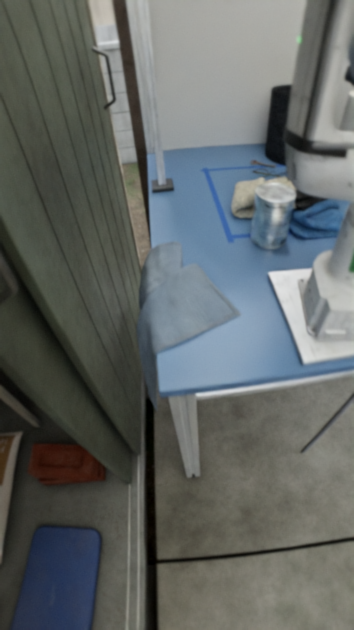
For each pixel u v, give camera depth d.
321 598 0.758
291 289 0.543
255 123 0.971
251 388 0.494
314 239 0.653
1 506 0.860
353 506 0.901
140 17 0.529
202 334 0.506
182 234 0.685
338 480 0.959
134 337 1.122
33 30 0.391
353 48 0.394
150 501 1.259
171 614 0.758
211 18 0.737
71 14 0.565
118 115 3.047
